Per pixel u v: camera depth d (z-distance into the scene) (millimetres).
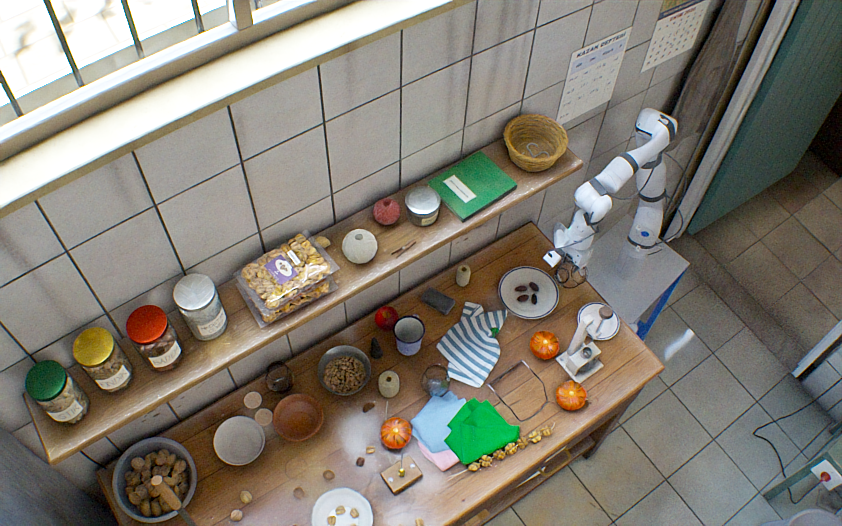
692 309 3365
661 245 2685
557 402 2179
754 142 3090
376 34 1454
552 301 2374
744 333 3299
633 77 2254
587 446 2795
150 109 1318
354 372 2202
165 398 1617
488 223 2412
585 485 2911
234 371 2137
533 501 2874
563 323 2346
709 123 2928
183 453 2021
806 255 3549
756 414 3079
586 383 2234
